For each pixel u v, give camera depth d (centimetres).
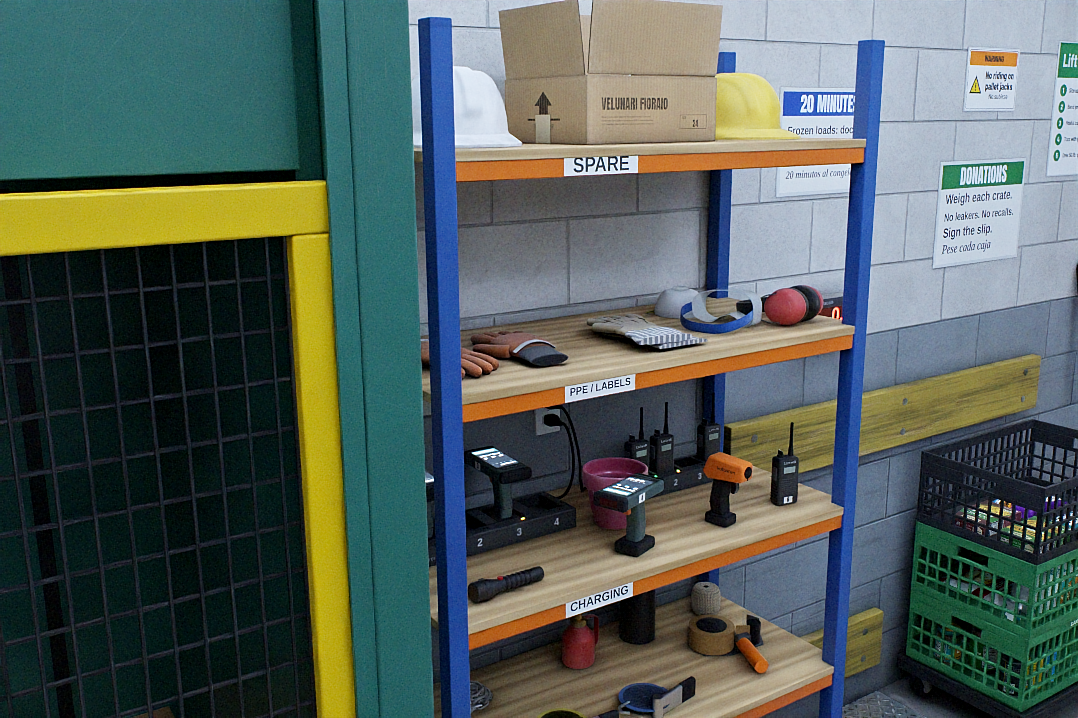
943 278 316.3
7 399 89.3
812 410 287.6
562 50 186.7
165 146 95.3
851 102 278.4
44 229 86.9
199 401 148.6
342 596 109.4
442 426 169.1
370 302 103.5
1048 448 369.4
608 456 253.6
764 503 235.2
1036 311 348.7
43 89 88.8
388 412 106.9
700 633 246.5
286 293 101.7
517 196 225.2
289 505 120.2
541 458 242.1
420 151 163.0
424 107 159.5
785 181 269.9
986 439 331.8
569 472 247.7
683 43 194.0
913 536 332.6
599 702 227.5
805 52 265.9
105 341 169.5
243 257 122.4
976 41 304.2
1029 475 350.0
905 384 312.8
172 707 187.6
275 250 112.5
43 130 89.4
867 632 321.6
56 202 87.0
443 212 161.8
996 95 313.7
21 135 88.5
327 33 96.0
